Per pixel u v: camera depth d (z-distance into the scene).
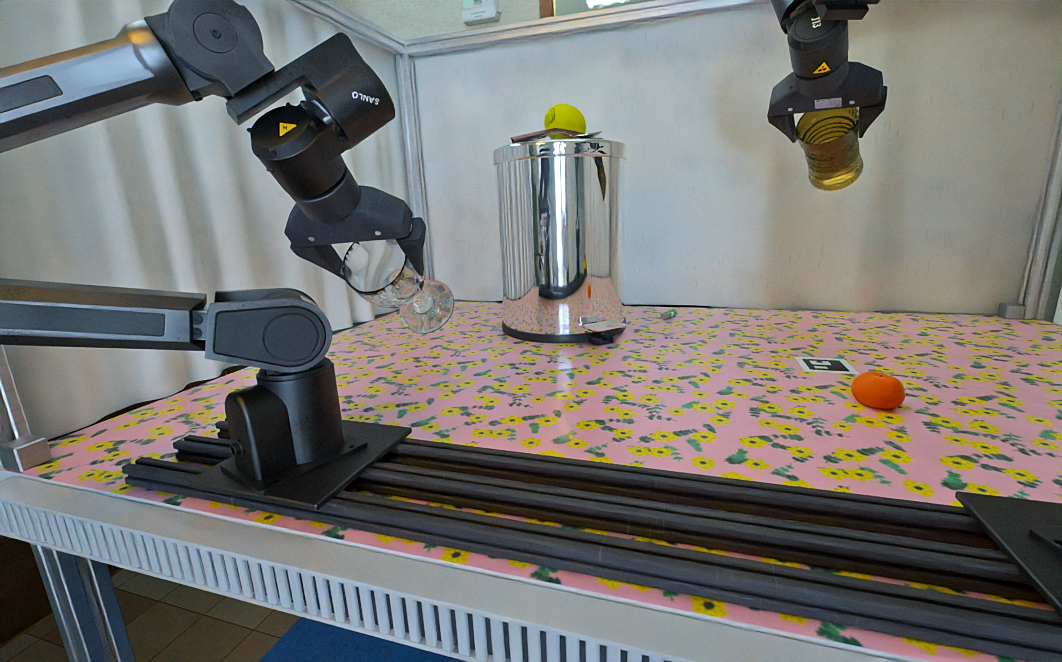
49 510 0.429
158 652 1.123
